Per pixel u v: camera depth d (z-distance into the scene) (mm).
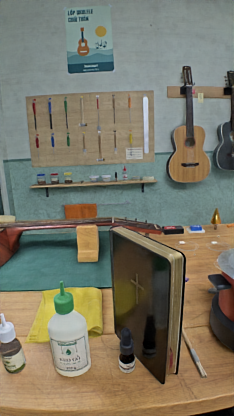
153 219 2162
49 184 1968
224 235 885
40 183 1944
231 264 378
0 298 541
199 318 451
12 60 1805
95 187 2074
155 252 284
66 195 2081
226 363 338
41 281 611
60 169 2027
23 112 1907
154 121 1964
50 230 2150
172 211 2151
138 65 1856
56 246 844
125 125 1947
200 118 1971
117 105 1908
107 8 1738
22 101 1886
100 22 1764
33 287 583
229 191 2128
